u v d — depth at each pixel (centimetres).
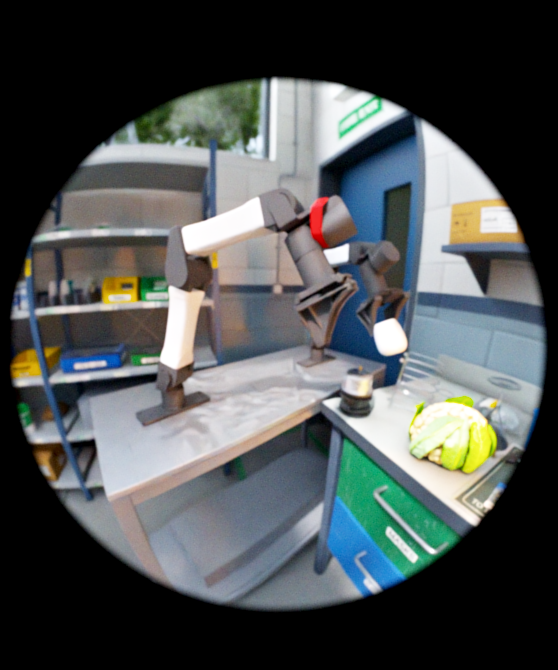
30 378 96.6
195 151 133.0
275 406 66.8
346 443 65.1
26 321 119.0
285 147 152.3
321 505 106.7
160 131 399.4
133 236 102.1
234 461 164.1
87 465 132.1
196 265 49.7
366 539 58.2
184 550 79.5
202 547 76.5
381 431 56.4
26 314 88.2
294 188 162.8
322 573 91.7
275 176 155.6
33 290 88.3
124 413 60.6
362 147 121.9
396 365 131.8
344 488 67.2
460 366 81.2
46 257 116.2
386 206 128.8
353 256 68.0
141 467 42.5
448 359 85.6
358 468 60.7
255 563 79.7
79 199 115.5
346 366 99.5
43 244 92.0
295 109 145.2
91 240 102.3
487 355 74.4
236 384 80.7
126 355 130.0
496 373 69.3
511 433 51.1
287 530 92.9
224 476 150.2
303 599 79.4
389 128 99.2
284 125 147.6
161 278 131.3
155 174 107.1
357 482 61.3
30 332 121.6
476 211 57.3
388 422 60.1
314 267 39.0
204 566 69.5
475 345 78.1
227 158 141.1
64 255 120.6
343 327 174.0
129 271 137.6
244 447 54.7
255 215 40.2
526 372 61.8
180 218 140.9
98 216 122.7
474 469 41.7
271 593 82.6
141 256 138.1
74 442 147.2
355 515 62.7
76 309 97.5
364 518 59.0
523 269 59.5
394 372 133.5
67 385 138.0
